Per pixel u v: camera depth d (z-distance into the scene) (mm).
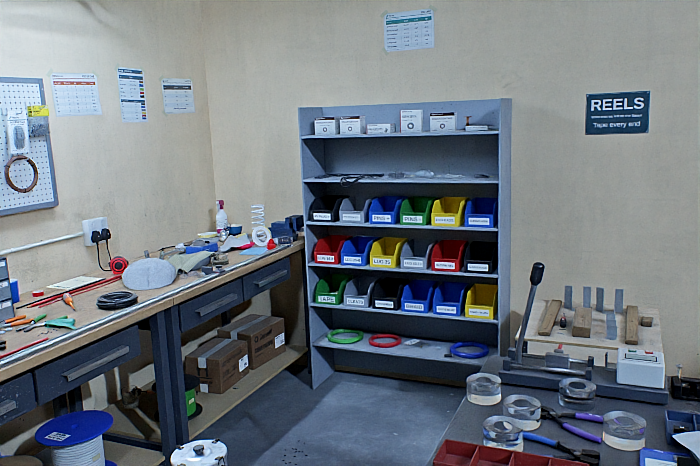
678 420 1537
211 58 4173
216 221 4177
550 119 3415
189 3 4035
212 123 4263
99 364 2413
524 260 3609
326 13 3803
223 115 4217
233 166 4260
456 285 3714
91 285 3017
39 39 3040
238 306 4457
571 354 2822
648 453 1402
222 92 4188
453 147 3611
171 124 3919
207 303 3071
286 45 3944
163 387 2819
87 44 3303
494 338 3724
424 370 3940
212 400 3435
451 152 3621
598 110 3313
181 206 4035
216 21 4107
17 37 2934
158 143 3818
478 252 3625
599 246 3437
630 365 1647
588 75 3303
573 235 3479
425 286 3792
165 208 3897
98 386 3460
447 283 3732
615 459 1393
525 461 1359
